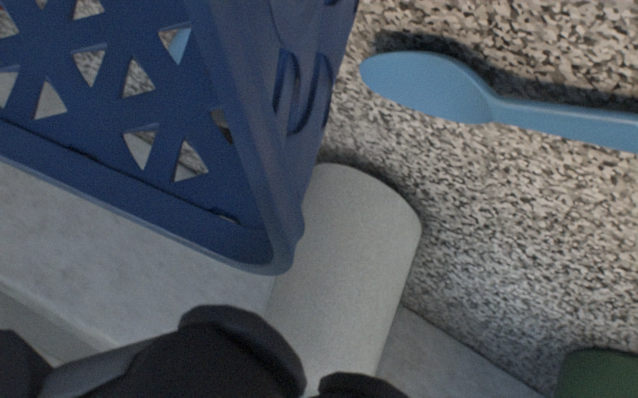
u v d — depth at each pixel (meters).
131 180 0.203
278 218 0.162
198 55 0.211
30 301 0.520
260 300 0.531
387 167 0.422
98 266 0.512
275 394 0.102
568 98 0.319
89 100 0.212
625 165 0.335
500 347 0.537
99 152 0.207
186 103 0.208
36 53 0.218
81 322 0.504
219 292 0.526
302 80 0.162
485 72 0.329
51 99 0.524
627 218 0.363
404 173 0.419
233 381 0.099
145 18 0.216
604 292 0.422
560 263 0.419
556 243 0.406
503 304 0.485
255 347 0.104
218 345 0.102
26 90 0.215
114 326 0.507
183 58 0.211
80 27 0.218
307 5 0.156
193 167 0.533
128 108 0.209
